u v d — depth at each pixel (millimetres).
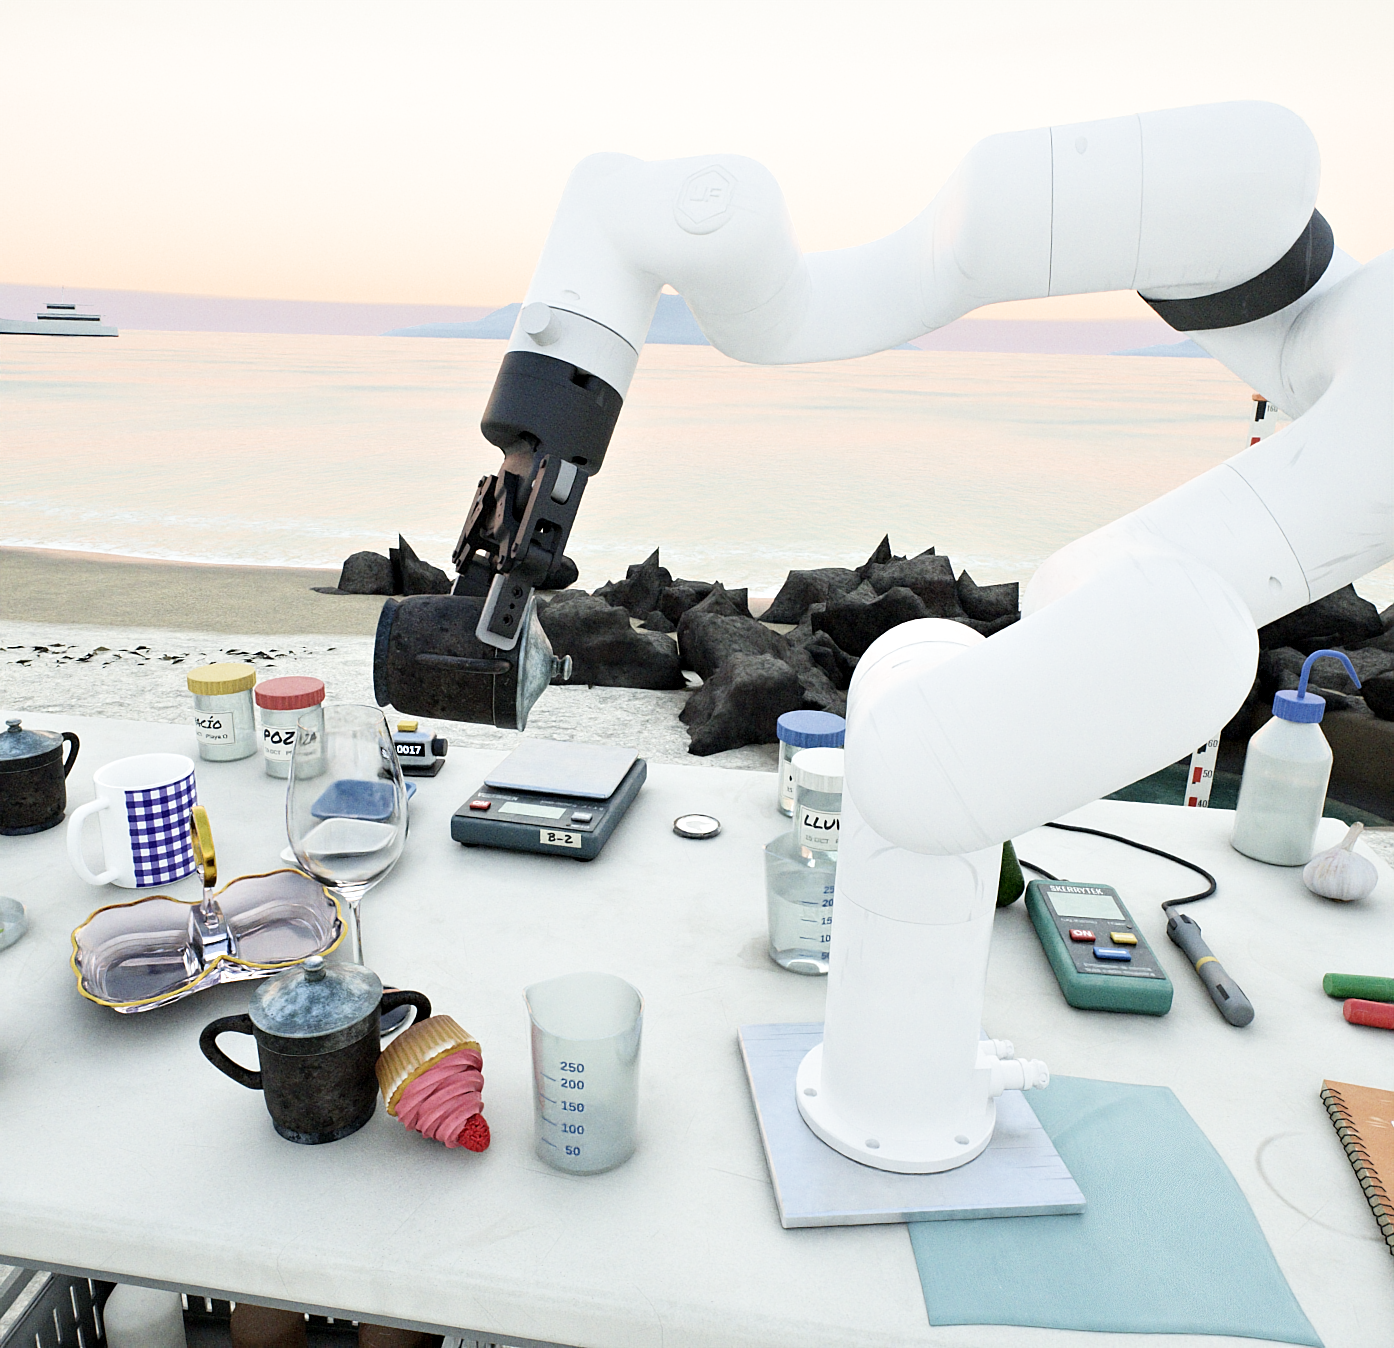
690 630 4040
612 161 616
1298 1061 763
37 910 917
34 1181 626
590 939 895
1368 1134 677
